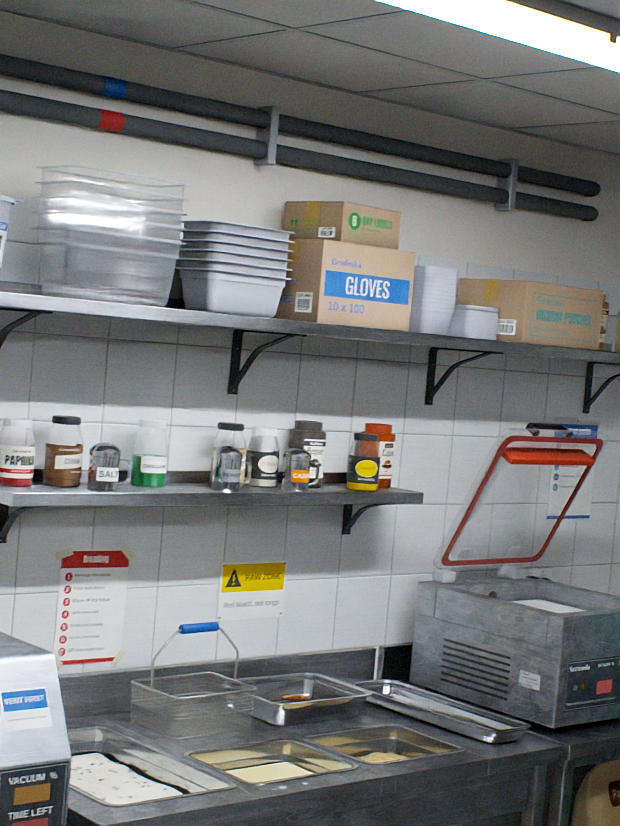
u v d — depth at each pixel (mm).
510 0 2681
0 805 2713
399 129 4092
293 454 3715
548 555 4670
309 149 3891
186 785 3228
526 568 4598
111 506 3591
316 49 3433
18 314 3380
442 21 3036
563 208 4481
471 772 3466
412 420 4227
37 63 3299
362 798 3288
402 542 4245
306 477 3729
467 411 4371
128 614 3652
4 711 2751
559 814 3738
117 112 3449
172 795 3204
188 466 3729
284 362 3901
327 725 3681
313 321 3607
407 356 4191
